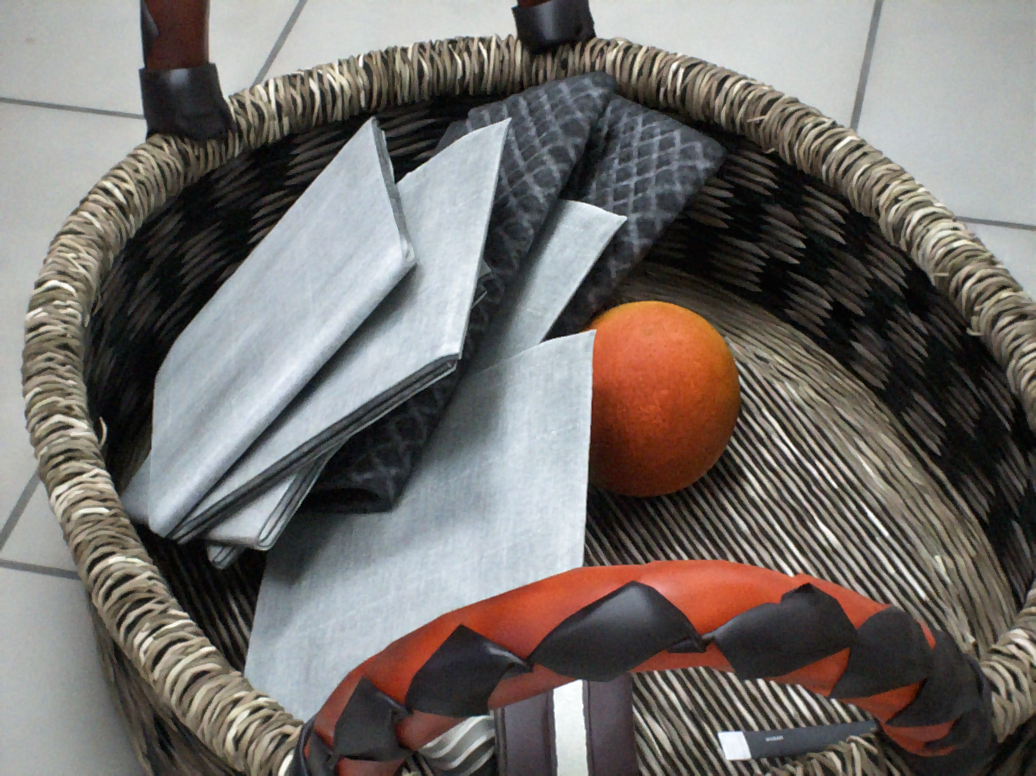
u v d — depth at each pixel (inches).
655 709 31.31
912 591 32.94
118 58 44.54
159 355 35.93
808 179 34.75
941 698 22.85
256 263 34.00
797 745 29.73
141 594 26.86
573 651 20.69
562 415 29.55
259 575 33.43
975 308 31.13
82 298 31.53
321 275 31.07
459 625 21.21
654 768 30.48
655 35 44.85
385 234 29.90
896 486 34.53
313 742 23.24
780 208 35.70
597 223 32.54
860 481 34.73
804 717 31.21
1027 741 27.81
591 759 25.17
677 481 33.35
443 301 28.91
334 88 35.29
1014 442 31.50
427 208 31.32
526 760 25.13
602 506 34.32
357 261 30.14
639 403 32.17
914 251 32.45
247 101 34.75
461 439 30.67
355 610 29.69
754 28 44.98
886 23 45.04
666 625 20.54
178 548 33.88
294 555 31.41
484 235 29.70
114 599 27.02
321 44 44.80
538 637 20.84
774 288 36.86
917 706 22.68
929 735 23.55
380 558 30.05
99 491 28.42
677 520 34.11
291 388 29.71
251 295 33.22
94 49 44.80
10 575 33.91
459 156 31.73
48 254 32.33
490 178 30.64
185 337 34.65
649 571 20.89
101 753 31.30
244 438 29.98
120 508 28.32
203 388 32.23
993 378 31.72
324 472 30.92
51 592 33.63
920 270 33.11
